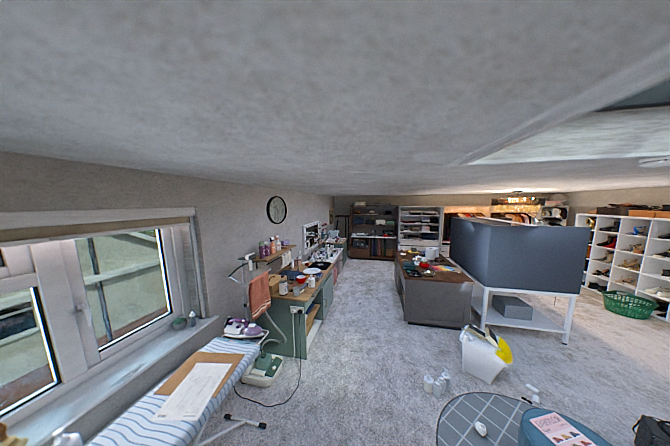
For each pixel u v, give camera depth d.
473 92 0.345
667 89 0.722
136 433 0.808
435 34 0.225
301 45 0.239
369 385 1.742
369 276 4.312
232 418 1.470
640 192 3.192
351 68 0.281
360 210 5.763
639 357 2.025
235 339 1.393
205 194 1.494
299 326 1.989
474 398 1.614
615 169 1.222
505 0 0.188
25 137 0.552
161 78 0.299
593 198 3.884
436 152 0.762
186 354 1.364
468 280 2.349
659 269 2.810
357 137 0.578
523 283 2.209
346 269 4.778
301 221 3.411
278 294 2.032
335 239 4.714
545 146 0.859
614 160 0.946
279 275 2.291
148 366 1.105
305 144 0.642
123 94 0.342
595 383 1.741
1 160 0.682
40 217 0.773
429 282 2.426
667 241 2.746
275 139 0.589
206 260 1.513
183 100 0.363
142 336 1.270
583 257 2.043
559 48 0.247
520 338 2.321
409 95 0.353
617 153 0.812
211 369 1.111
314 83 0.315
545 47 0.246
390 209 5.576
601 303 3.093
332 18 0.204
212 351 1.254
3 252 0.793
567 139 0.840
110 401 0.975
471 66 0.279
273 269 2.505
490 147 0.660
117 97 0.351
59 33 0.219
